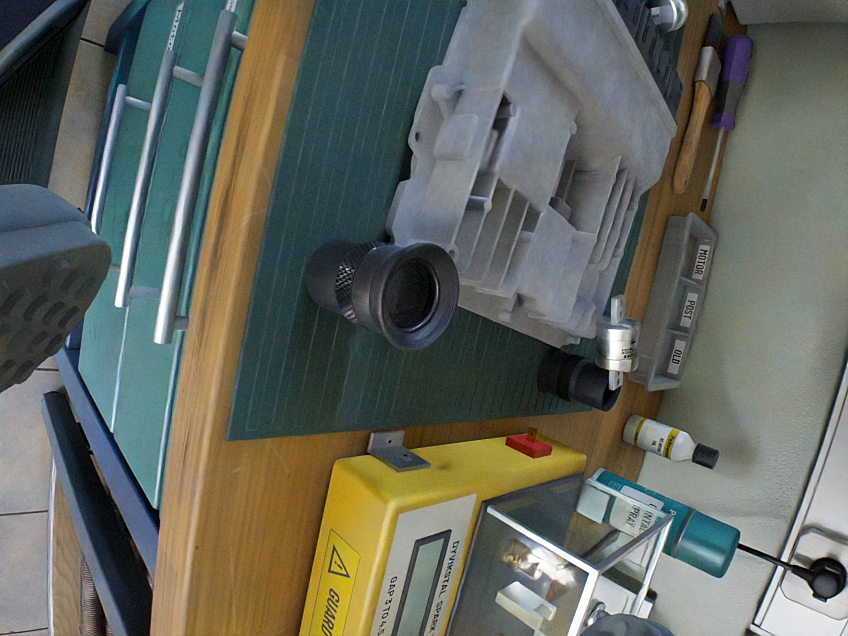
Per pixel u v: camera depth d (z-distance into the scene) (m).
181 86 0.395
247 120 0.192
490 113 0.215
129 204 0.477
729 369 0.575
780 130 0.546
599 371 0.342
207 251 0.209
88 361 0.560
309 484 0.240
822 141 0.513
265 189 0.188
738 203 0.579
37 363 0.050
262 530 0.226
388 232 0.227
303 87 0.185
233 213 0.193
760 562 0.528
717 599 0.555
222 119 0.324
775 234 0.548
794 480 0.514
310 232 0.203
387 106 0.214
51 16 0.529
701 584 0.571
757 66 0.566
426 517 0.227
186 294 0.338
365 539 0.219
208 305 0.203
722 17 0.492
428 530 0.231
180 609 0.207
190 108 0.370
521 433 0.379
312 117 0.191
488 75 0.218
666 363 0.582
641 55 0.279
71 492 0.575
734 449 0.563
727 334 0.580
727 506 0.561
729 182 0.588
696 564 0.426
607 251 0.326
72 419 0.761
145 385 0.386
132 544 0.784
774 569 0.516
